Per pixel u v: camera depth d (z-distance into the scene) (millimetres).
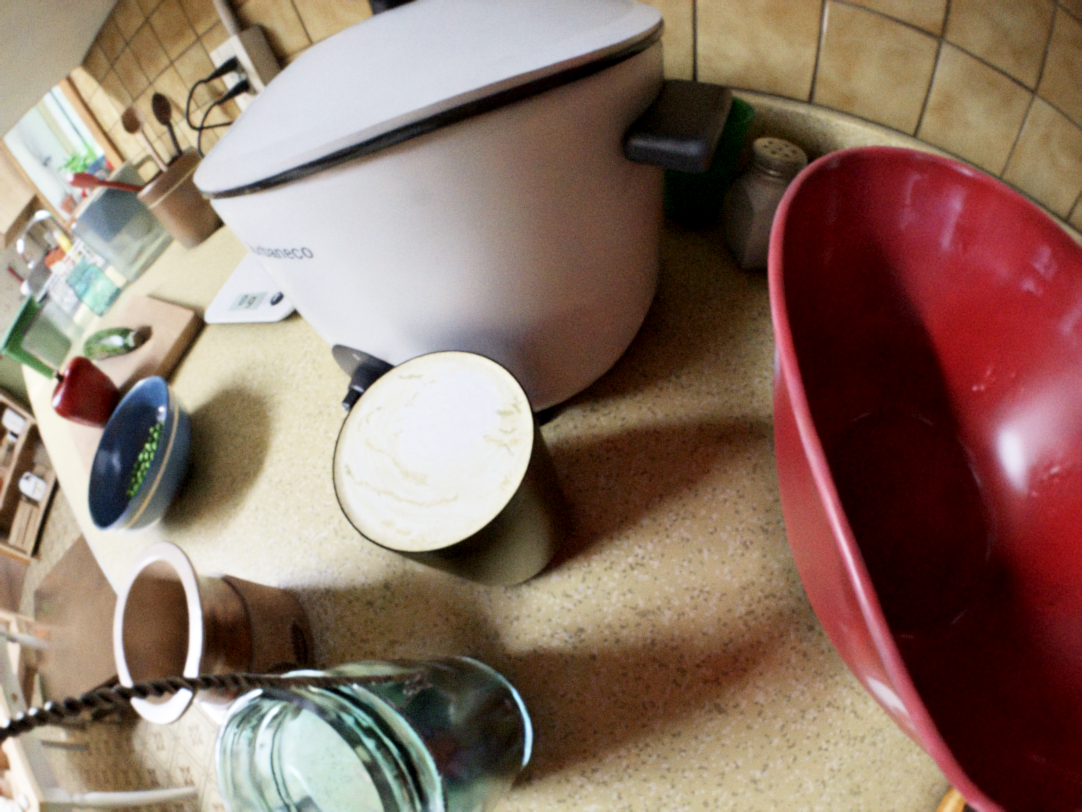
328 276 145
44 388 543
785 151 215
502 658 203
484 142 105
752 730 164
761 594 195
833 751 147
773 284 97
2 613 733
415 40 98
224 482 287
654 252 219
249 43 292
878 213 151
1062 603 95
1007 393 163
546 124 108
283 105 105
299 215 116
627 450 245
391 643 214
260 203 114
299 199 110
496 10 103
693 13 230
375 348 190
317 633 222
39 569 1470
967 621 147
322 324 190
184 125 455
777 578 197
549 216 138
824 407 215
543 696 191
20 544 1344
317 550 247
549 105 104
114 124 436
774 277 98
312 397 307
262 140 104
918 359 202
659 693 182
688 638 193
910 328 194
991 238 132
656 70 130
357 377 215
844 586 76
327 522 255
